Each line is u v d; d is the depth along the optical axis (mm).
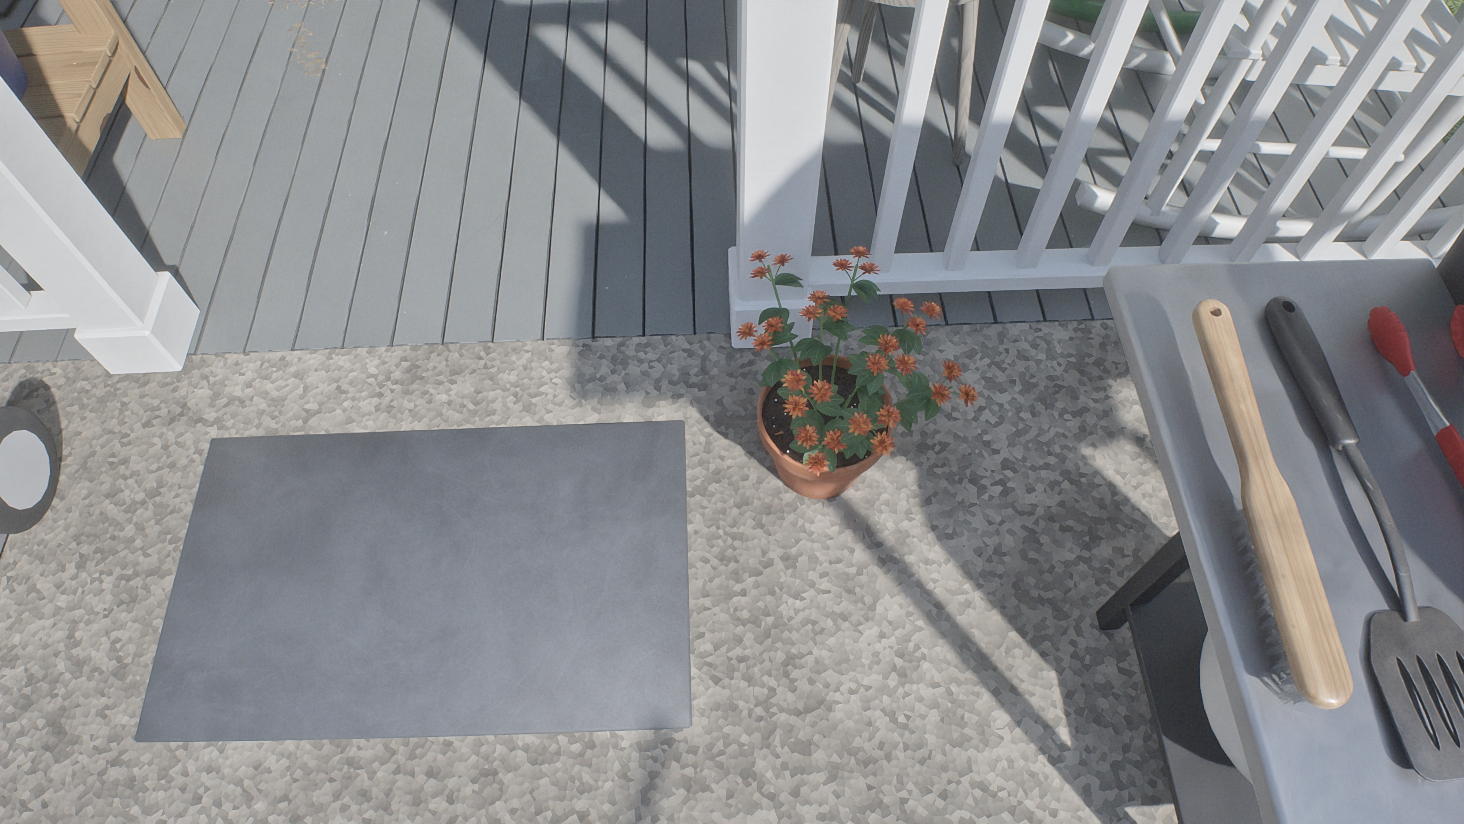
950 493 1466
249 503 1460
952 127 1890
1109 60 1168
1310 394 604
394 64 2007
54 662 1330
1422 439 599
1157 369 629
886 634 1350
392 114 1931
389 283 1690
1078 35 1900
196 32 2081
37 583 1394
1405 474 586
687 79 1988
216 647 1339
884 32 2067
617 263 1710
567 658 1331
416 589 1385
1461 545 560
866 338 1267
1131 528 1432
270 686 1309
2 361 1609
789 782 1245
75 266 1359
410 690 1307
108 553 1420
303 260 1721
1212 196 1392
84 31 1661
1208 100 1455
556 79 1974
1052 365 1590
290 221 1772
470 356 1608
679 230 1750
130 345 1516
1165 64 1943
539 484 1475
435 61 2010
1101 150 1856
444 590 1384
